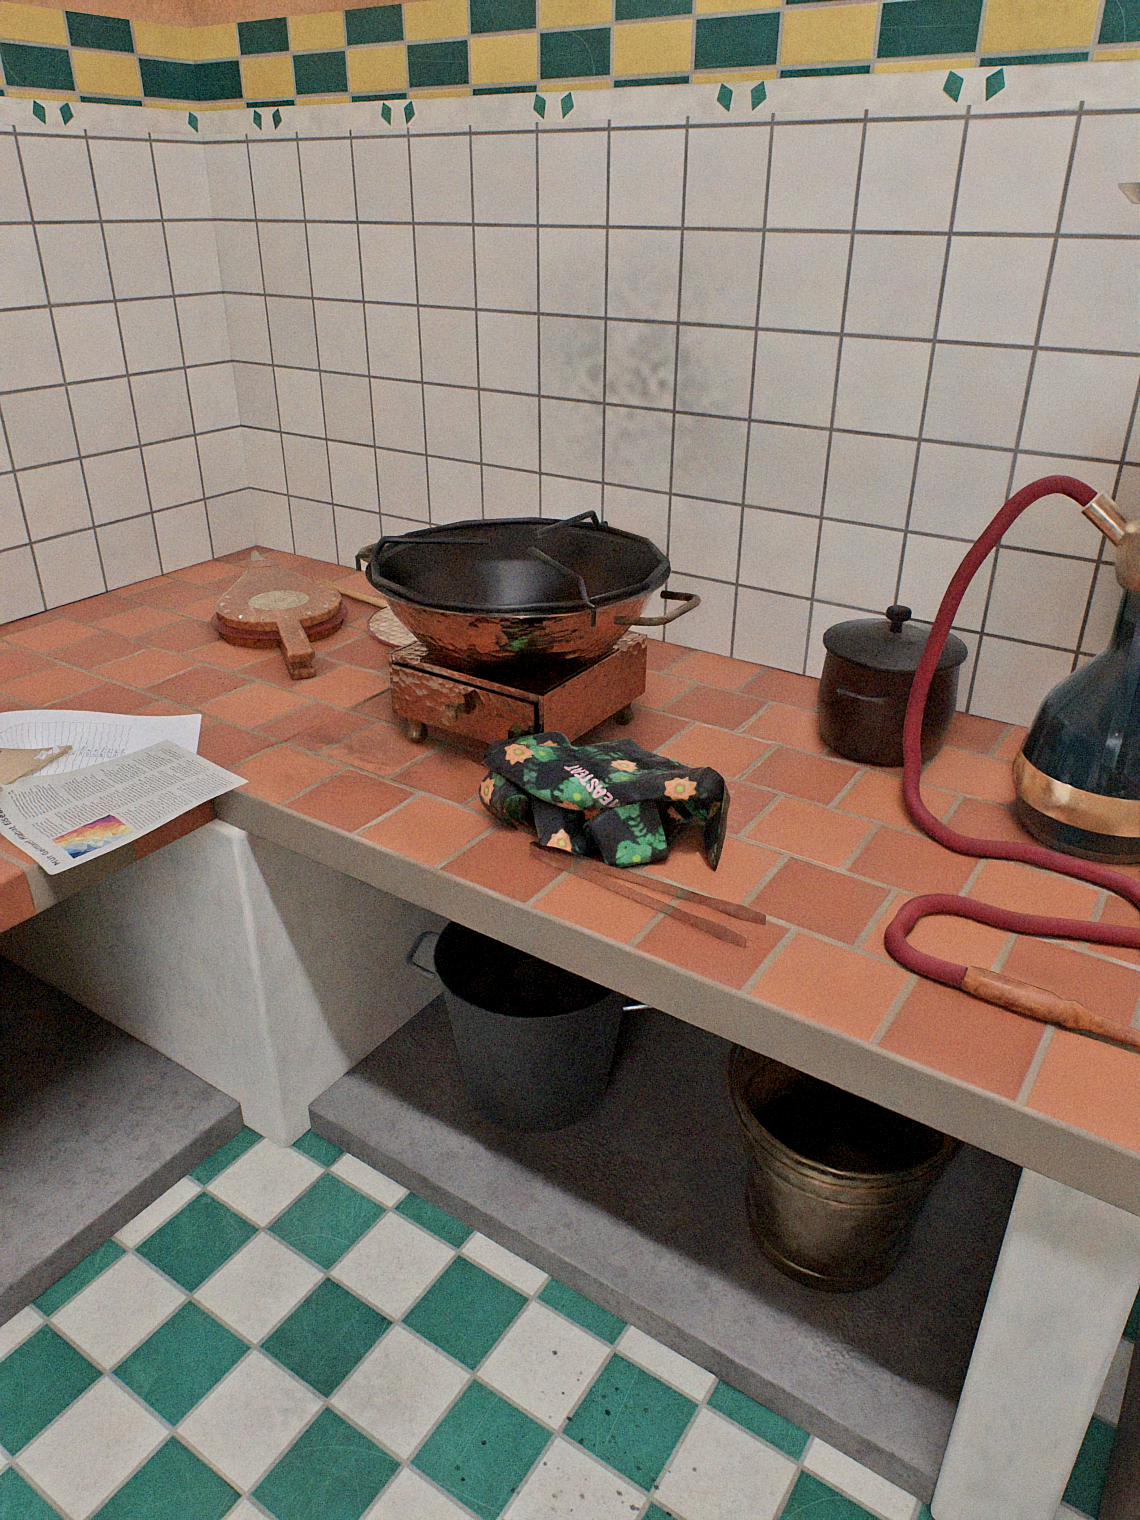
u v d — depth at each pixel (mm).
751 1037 818
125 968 1361
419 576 1194
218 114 1535
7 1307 1101
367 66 1369
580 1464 985
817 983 819
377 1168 1275
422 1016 1456
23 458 1461
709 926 869
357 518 1677
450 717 1076
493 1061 1212
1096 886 935
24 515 1483
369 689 1305
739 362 1238
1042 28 967
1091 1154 691
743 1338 1047
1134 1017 786
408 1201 1243
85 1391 1044
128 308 1532
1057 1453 831
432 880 963
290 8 1405
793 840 1001
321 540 1741
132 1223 1215
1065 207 1005
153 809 1048
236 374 1706
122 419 1568
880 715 1097
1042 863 956
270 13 1425
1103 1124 695
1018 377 1082
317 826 1030
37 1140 1264
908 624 1145
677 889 913
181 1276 1156
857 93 1071
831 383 1188
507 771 979
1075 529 1105
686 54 1147
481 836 1006
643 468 1360
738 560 1334
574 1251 1133
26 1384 1050
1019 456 1109
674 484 1344
